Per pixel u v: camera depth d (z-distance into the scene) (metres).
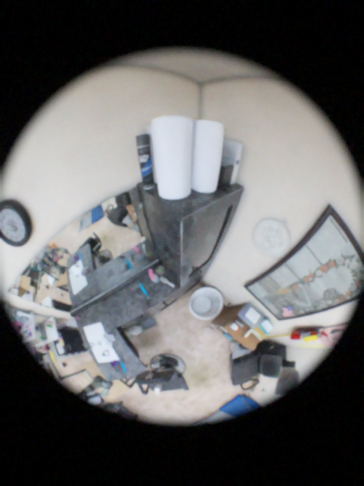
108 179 0.361
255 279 0.673
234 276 0.938
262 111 0.128
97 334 0.497
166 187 0.329
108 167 0.325
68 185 0.232
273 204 0.383
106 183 0.366
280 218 0.379
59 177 0.179
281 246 0.416
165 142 0.212
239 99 0.142
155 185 0.442
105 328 0.568
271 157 0.262
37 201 0.133
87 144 0.189
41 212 0.168
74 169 0.216
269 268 0.553
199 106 0.289
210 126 0.196
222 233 0.693
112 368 0.275
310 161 0.114
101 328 0.556
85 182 0.288
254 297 0.748
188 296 1.668
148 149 0.298
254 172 0.382
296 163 0.177
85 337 0.421
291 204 0.294
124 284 0.858
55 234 0.270
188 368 0.757
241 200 0.541
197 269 0.926
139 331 1.105
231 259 0.869
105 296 0.751
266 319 0.663
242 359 0.565
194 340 1.142
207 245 0.783
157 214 0.435
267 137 0.211
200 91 0.195
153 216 0.493
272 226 0.434
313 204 0.187
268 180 0.344
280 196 0.330
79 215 0.345
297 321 0.323
